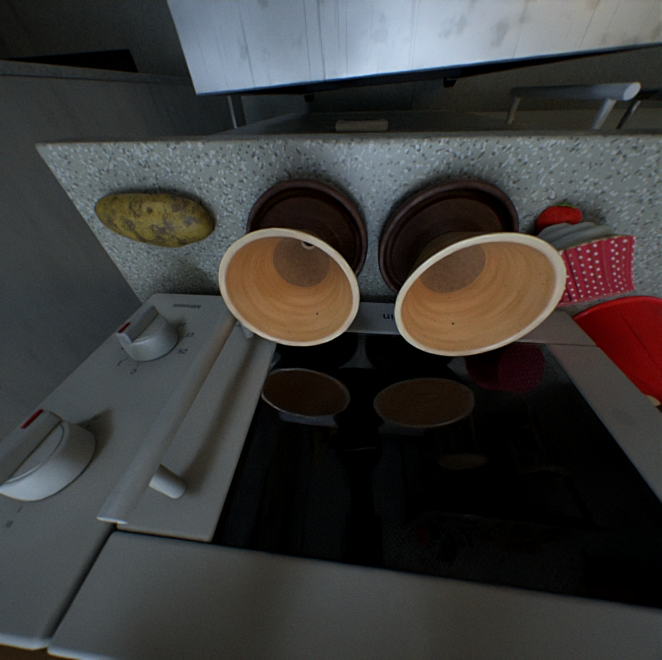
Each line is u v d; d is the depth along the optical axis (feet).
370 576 0.371
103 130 1.335
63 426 0.479
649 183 0.592
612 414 0.547
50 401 0.602
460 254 0.681
